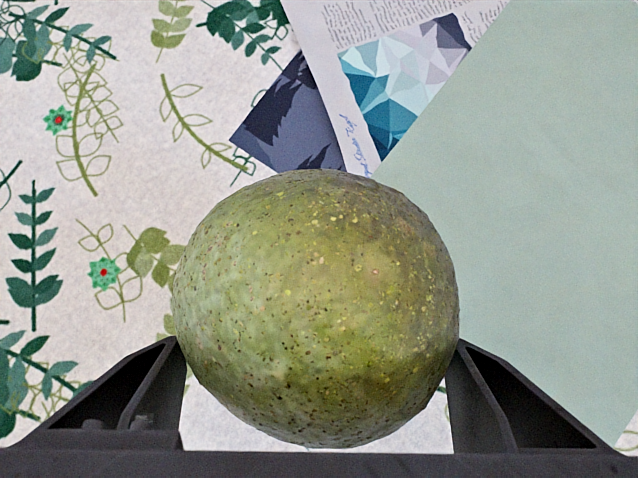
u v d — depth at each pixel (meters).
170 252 0.375
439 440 0.327
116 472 0.076
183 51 0.418
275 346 0.107
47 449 0.079
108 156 0.400
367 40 0.403
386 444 0.329
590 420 0.321
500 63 0.386
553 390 0.327
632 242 0.345
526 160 0.365
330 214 0.113
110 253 0.379
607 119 0.367
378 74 0.394
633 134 0.362
